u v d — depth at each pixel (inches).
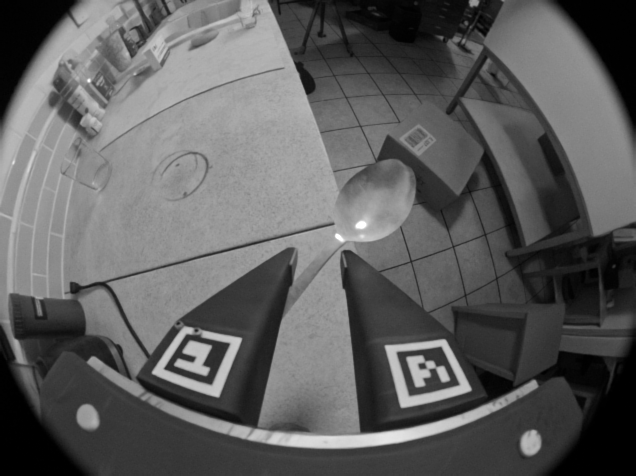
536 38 11.56
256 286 2.84
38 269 6.28
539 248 31.59
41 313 4.37
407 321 2.15
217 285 9.24
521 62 19.50
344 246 9.58
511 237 45.51
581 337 16.26
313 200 10.09
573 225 45.84
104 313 8.71
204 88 12.28
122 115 12.54
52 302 5.80
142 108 12.40
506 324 24.45
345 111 54.42
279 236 9.83
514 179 39.71
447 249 45.29
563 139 18.28
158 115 12.07
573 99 11.63
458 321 39.17
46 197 7.71
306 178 10.35
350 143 51.73
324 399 7.97
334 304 9.02
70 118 9.33
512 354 20.80
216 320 2.03
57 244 9.04
